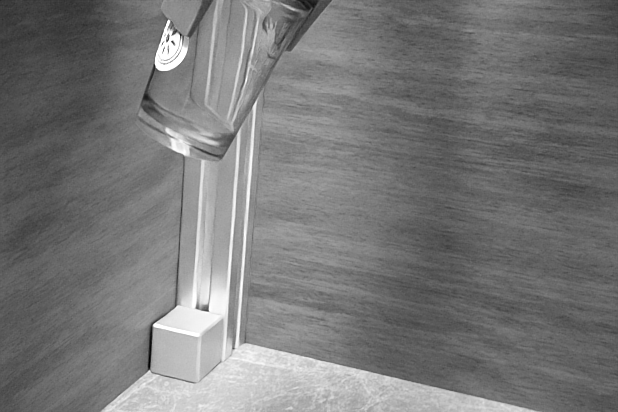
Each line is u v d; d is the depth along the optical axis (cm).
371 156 78.4
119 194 70.6
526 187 75.3
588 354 76.6
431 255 78.6
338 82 77.9
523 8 72.6
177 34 52.7
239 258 82.0
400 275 79.7
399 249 79.3
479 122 75.3
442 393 80.1
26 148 59.8
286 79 79.1
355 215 79.8
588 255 75.0
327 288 81.9
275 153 80.7
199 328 78.0
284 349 84.2
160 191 76.1
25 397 64.1
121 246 72.1
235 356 82.9
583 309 76.0
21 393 63.7
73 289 67.2
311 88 78.6
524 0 72.4
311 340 83.3
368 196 79.1
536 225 75.7
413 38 75.4
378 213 79.2
